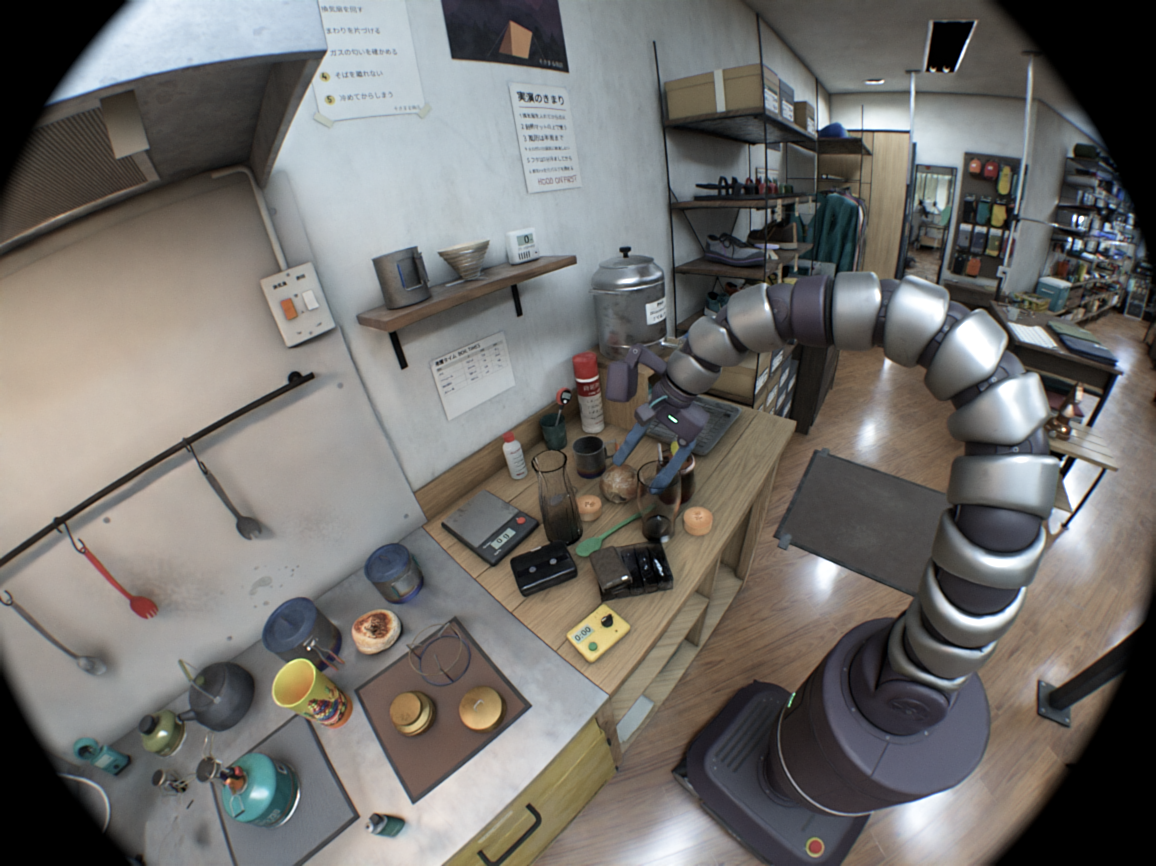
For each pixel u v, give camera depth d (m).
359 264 0.620
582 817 0.866
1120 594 0.767
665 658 0.899
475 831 0.360
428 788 0.408
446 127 0.635
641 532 0.774
